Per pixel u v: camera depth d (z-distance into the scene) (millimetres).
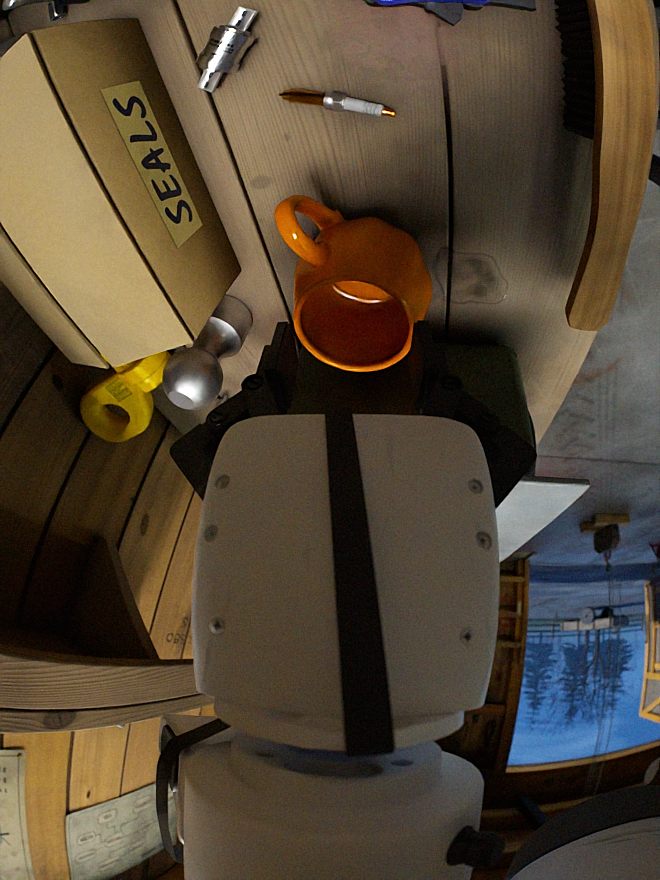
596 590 6089
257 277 284
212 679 71
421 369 143
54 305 180
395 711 62
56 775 240
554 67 77
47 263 148
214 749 75
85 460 420
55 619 343
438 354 152
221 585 85
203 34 90
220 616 80
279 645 73
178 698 317
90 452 429
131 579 509
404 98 130
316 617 76
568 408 1463
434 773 56
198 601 84
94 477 438
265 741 72
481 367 265
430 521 90
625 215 106
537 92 98
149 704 267
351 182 193
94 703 198
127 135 118
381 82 123
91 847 203
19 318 282
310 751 82
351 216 218
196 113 148
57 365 355
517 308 254
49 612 335
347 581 75
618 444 1582
